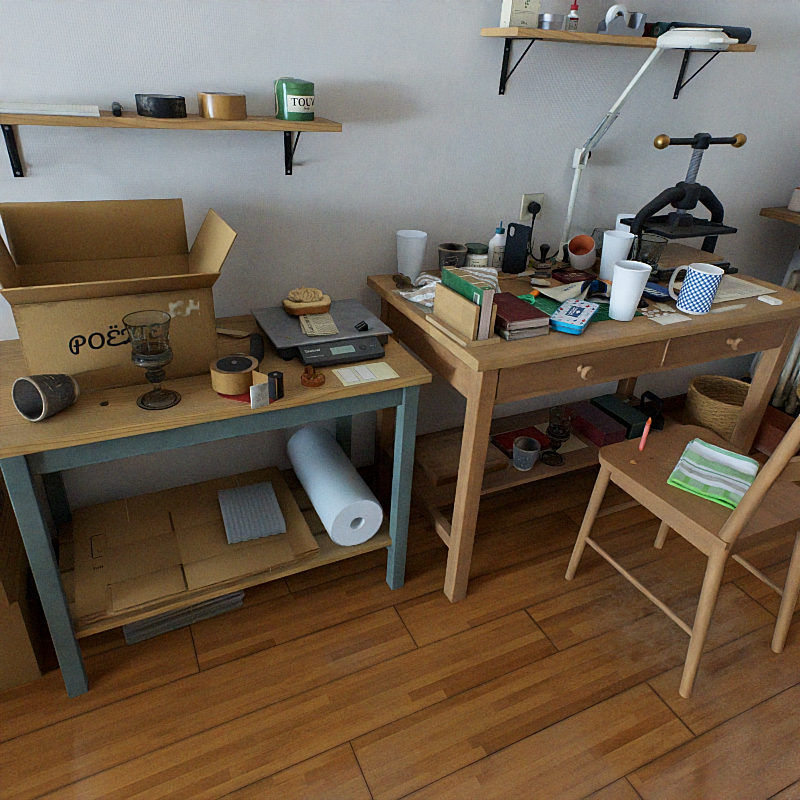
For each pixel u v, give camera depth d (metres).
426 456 1.949
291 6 1.439
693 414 2.553
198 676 1.503
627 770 1.365
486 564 1.887
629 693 1.530
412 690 1.499
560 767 1.360
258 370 1.325
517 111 1.810
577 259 1.884
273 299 1.742
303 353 1.434
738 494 1.480
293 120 1.444
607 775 1.353
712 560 1.390
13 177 1.358
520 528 2.043
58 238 1.358
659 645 1.662
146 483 1.832
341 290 1.823
